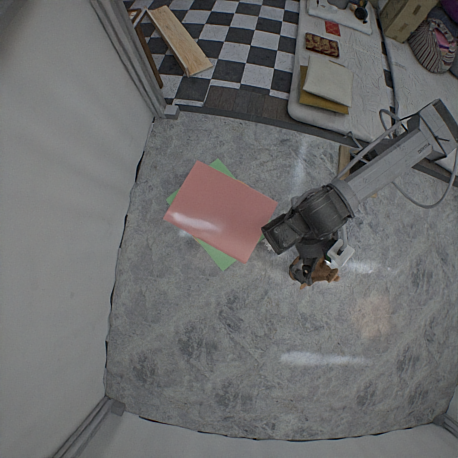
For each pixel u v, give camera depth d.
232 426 0.599
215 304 0.641
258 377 0.618
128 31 0.350
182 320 0.636
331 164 0.681
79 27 0.263
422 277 0.646
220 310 0.639
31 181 0.282
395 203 0.670
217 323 0.635
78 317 0.468
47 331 0.353
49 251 0.354
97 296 0.555
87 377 0.500
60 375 0.389
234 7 1.757
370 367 0.617
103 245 0.558
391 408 0.597
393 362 0.617
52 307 0.366
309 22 1.643
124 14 0.305
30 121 0.248
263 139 0.687
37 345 0.316
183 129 0.690
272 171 0.677
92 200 0.472
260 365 0.622
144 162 0.680
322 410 0.603
